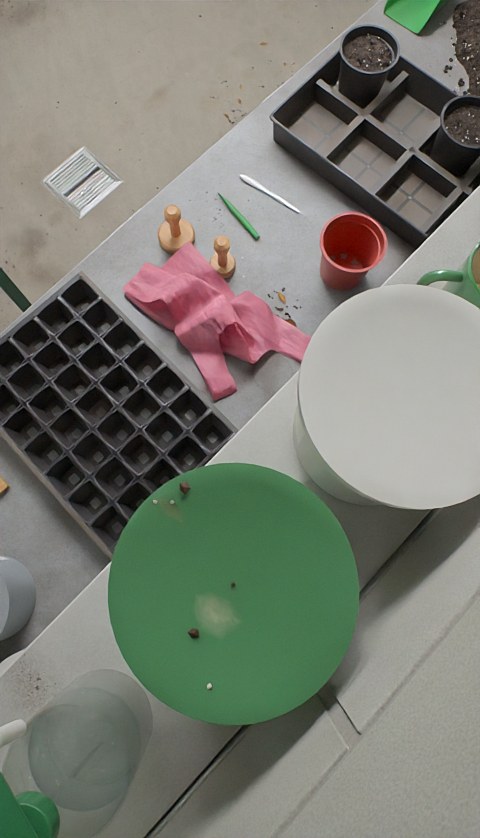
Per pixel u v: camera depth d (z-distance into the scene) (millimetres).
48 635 509
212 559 378
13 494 1025
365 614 462
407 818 212
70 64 2329
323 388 406
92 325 1090
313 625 369
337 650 364
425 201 1163
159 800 479
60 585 989
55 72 2320
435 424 400
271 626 369
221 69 2325
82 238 2143
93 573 994
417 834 201
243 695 359
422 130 1203
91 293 1084
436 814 201
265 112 1216
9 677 501
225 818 365
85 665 504
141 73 2320
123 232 1148
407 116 1211
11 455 1042
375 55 1131
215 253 1121
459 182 1121
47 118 2268
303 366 408
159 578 375
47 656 505
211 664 363
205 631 368
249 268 1130
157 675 360
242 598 372
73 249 2132
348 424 400
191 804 448
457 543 410
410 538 532
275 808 315
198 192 1169
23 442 1024
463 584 343
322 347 411
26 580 958
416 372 409
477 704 233
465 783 201
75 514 963
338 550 378
